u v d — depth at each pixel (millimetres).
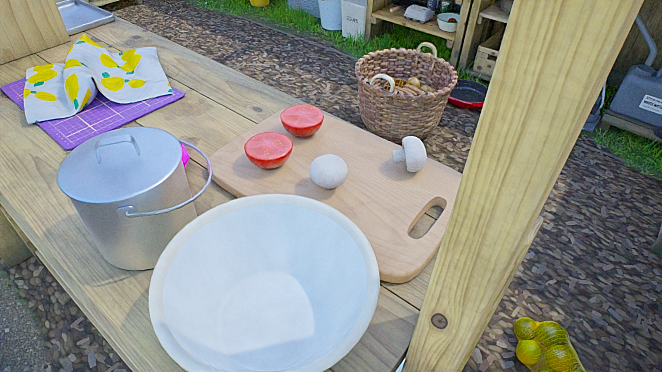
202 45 2887
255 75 2566
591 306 1388
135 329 414
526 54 184
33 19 852
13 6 814
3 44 829
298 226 448
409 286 459
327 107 2301
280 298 438
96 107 714
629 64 2448
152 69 794
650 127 2095
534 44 180
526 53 184
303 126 602
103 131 661
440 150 2026
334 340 371
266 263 460
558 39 172
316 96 2388
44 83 739
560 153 199
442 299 316
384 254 470
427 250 475
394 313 434
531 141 204
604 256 1550
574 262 1527
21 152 625
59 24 896
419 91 2018
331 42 2949
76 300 1290
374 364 393
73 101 690
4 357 1218
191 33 3042
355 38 2964
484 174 232
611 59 184
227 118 701
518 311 1373
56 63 809
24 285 1410
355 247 403
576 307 1383
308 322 418
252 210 439
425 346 367
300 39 2983
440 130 2154
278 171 575
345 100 2360
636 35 2351
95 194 390
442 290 310
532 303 1396
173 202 439
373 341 410
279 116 677
